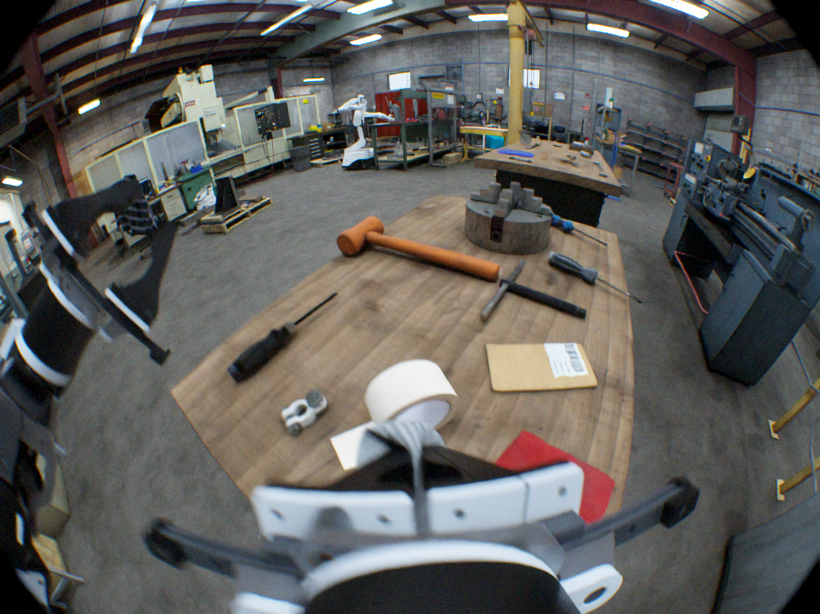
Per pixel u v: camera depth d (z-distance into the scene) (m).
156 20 1.662
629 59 4.641
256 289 1.938
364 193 3.615
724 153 1.081
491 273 0.459
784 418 0.526
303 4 4.033
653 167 6.562
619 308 0.403
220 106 4.735
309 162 5.720
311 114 10.737
